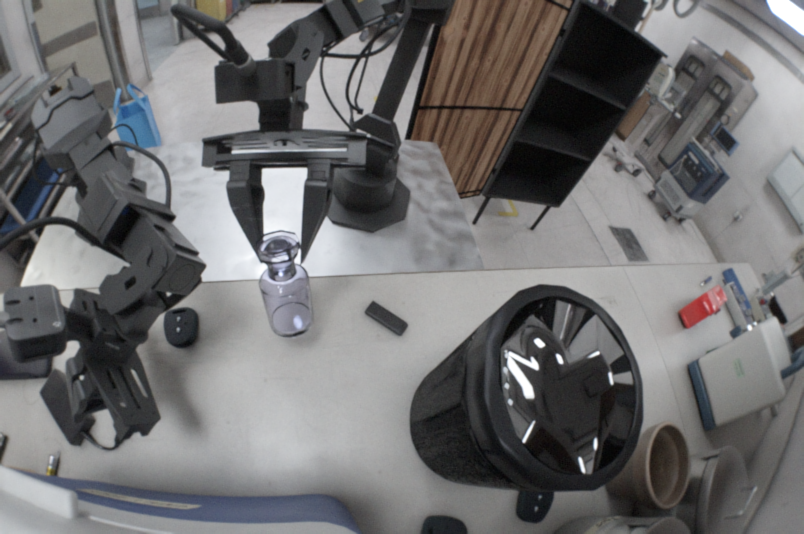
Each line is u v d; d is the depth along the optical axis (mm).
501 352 182
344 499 273
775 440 308
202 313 347
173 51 2744
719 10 1402
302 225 257
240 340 341
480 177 1442
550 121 1500
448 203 713
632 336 453
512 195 1620
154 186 591
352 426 316
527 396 175
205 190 609
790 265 1479
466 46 789
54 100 203
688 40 2109
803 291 1303
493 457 164
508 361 182
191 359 315
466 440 190
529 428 162
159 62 2543
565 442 162
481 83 943
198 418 284
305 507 178
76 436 213
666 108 2032
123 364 203
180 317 322
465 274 451
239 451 277
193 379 304
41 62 777
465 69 869
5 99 602
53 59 1227
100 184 174
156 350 309
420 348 379
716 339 508
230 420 292
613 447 158
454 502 287
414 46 449
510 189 1646
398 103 516
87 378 178
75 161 209
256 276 526
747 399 284
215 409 294
